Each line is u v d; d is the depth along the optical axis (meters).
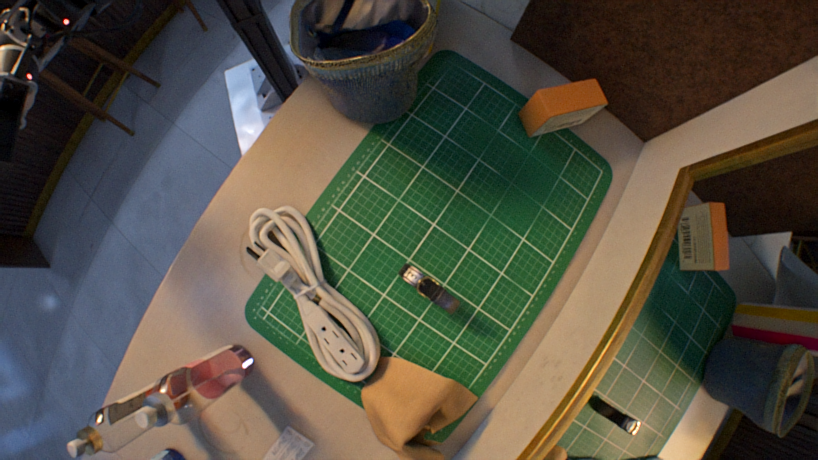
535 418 0.264
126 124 1.271
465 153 0.362
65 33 0.238
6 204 1.002
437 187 0.359
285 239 0.345
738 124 0.196
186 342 0.349
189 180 1.244
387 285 0.351
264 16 0.465
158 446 0.337
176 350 0.348
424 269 0.352
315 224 0.356
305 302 0.322
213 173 1.245
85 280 1.211
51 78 0.762
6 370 1.166
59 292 1.206
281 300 0.350
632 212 0.318
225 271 0.356
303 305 0.323
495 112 0.366
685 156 0.263
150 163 1.252
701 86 0.233
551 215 0.356
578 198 0.358
